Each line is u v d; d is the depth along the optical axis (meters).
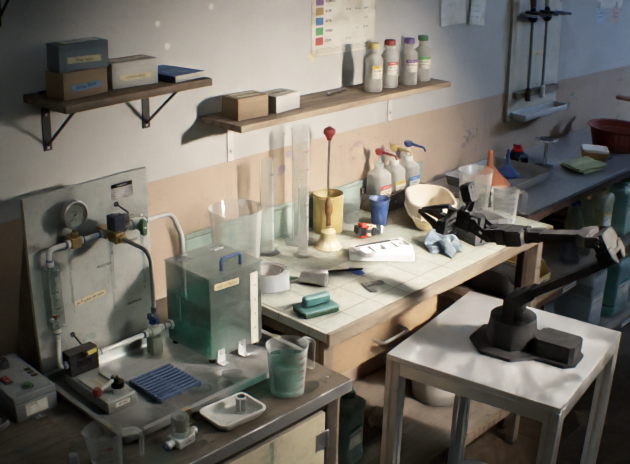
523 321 2.245
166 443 1.778
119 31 2.153
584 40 3.964
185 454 1.778
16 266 2.114
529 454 3.139
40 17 1.977
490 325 2.281
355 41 2.803
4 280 2.097
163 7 2.231
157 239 2.430
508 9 3.416
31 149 2.061
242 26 2.446
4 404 1.879
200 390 2.015
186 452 1.785
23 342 2.080
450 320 2.435
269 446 1.968
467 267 2.560
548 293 3.271
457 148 3.392
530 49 3.505
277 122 2.401
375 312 2.278
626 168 3.538
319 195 2.825
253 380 2.020
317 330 2.184
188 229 2.504
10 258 2.095
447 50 3.183
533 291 2.204
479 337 2.320
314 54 2.684
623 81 4.401
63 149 2.129
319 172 2.847
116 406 1.908
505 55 3.482
